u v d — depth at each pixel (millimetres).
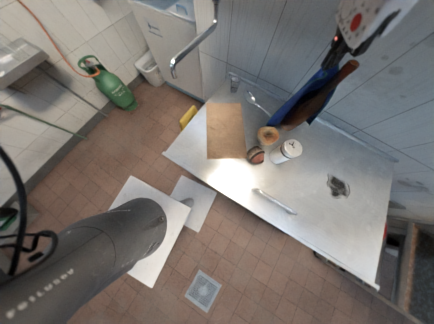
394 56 267
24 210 123
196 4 396
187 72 1173
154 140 1383
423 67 256
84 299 154
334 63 217
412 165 446
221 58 526
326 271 1062
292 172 400
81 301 148
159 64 1293
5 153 104
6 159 105
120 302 951
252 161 375
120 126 1423
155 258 365
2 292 97
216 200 1219
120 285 985
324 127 456
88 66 973
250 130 440
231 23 393
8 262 978
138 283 995
